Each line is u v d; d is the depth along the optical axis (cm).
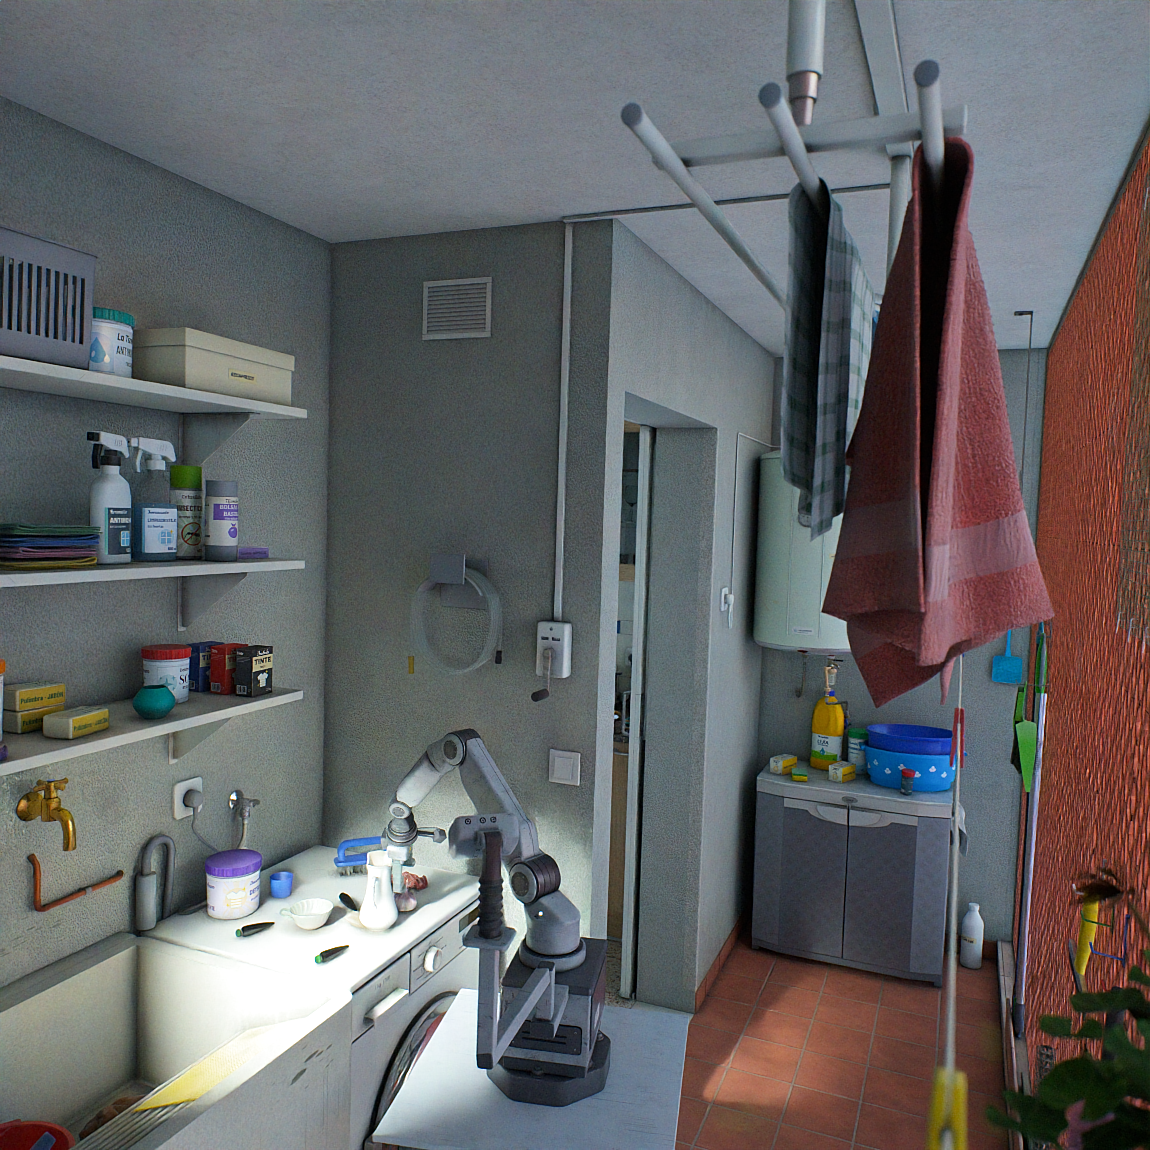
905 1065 309.0
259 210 228.4
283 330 238.9
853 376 113.0
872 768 377.6
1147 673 138.9
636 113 73.8
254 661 204.6
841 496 102.9
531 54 146.5
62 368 154.1
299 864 243.5
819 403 89.5
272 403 204.7
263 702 202.8
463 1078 171.9
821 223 97.8
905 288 91.8
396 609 251.5
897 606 92.5
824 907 371.9
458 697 245.3
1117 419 179.4
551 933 169.3
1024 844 307.9
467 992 202.7
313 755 258.8
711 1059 308.9
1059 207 208.3
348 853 252.4
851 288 104.1
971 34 136.4
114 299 191.8
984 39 137.7
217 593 208.0
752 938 387.1
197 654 208.1
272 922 206.6
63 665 185.2
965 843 364.2
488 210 222.9
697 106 163.1
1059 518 288.7
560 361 230.3
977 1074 305.1
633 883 342.1
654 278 253.9
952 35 136.8
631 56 146.1
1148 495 145.6
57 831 185.9
